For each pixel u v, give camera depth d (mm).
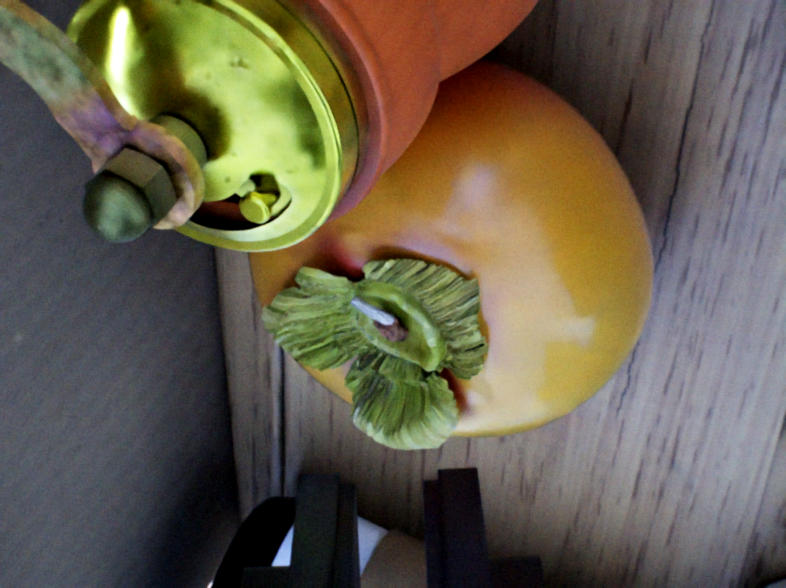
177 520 451
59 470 385
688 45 334
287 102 243
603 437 409
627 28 337
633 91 346
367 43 246
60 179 351
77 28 253
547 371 327
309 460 463
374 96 249
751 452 391
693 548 419
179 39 243
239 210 266
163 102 248
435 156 316
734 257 360
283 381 451
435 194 315
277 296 337
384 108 250
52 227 353
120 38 248
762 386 378
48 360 367
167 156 240
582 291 322
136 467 420
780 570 410
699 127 344
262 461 472
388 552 433
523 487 432
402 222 316
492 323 320
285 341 343
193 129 248
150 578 446
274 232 261
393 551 434
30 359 360
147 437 421
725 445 393
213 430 456
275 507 442
